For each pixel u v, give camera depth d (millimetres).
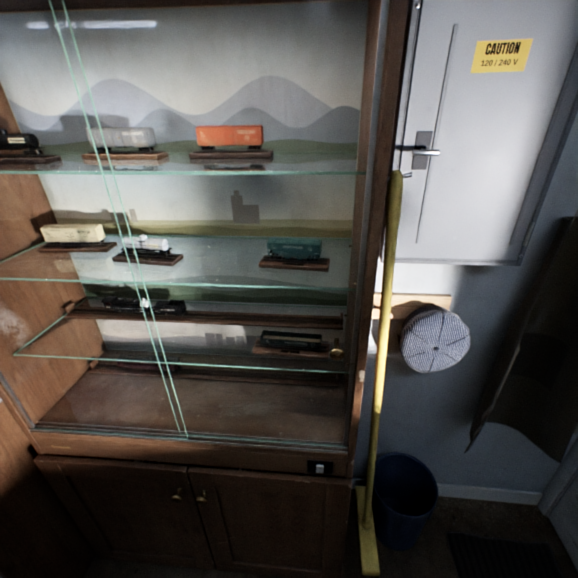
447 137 703
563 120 670
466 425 1270
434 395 1207
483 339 1066
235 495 960
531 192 743
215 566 1203
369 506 1066
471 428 1181
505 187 742
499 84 650
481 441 1308
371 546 1082
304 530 1025
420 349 963
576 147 775
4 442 928
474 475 1419
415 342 952
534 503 1457
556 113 664
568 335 973
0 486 922
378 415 853
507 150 705
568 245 889
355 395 728
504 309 1004
